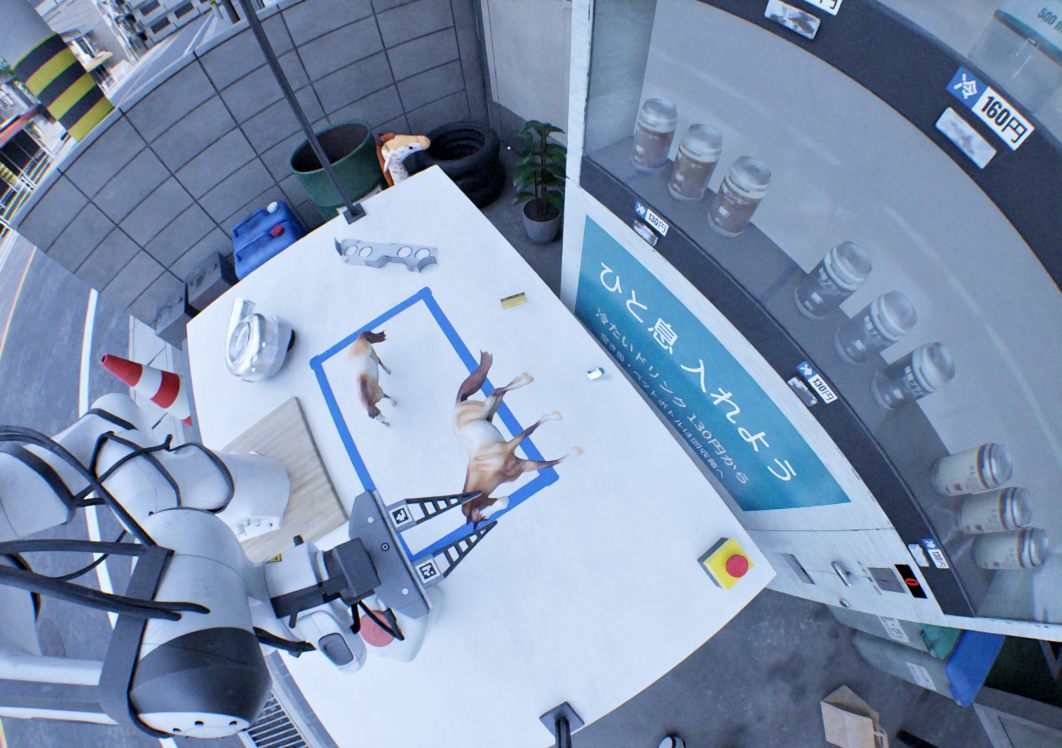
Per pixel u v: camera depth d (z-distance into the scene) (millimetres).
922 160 202
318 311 813
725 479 706
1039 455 175
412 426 699
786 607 1096
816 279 338
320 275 857
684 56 351
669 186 448
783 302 394
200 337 802
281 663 505
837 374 356
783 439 475
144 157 904
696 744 899
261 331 655
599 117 451
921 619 312
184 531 178
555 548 608
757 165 349
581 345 758
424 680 511
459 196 943
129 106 696
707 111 386
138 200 1007
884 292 320
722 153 413
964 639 500
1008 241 157
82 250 891
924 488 294
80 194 742
